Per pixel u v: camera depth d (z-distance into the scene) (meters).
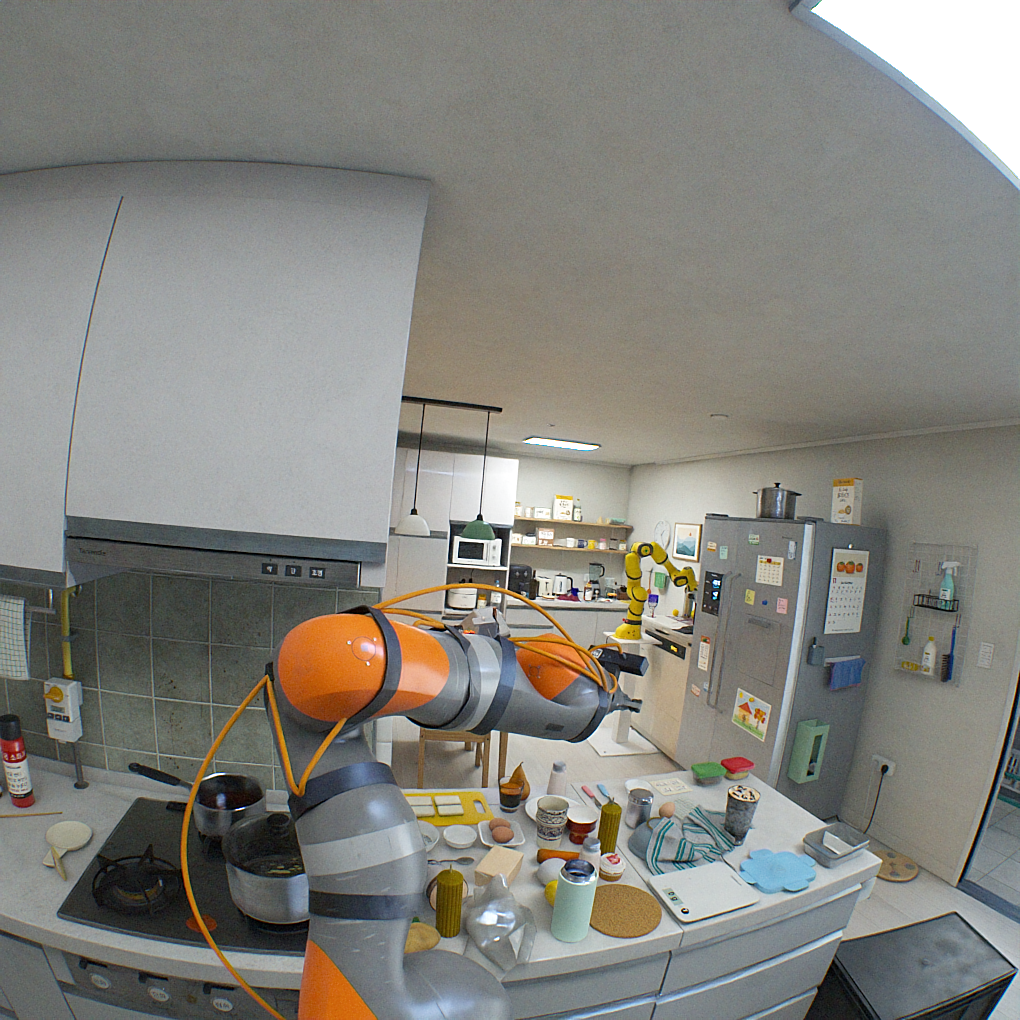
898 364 1.633
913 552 2.485
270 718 0.572
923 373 1.658
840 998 1.036
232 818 0.961
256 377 0.900
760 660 2.667
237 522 0.900
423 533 3.237
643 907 0.955
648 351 1.981
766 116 0.665
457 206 1.074
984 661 1.965
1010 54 0.332
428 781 3.058
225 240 0.868
